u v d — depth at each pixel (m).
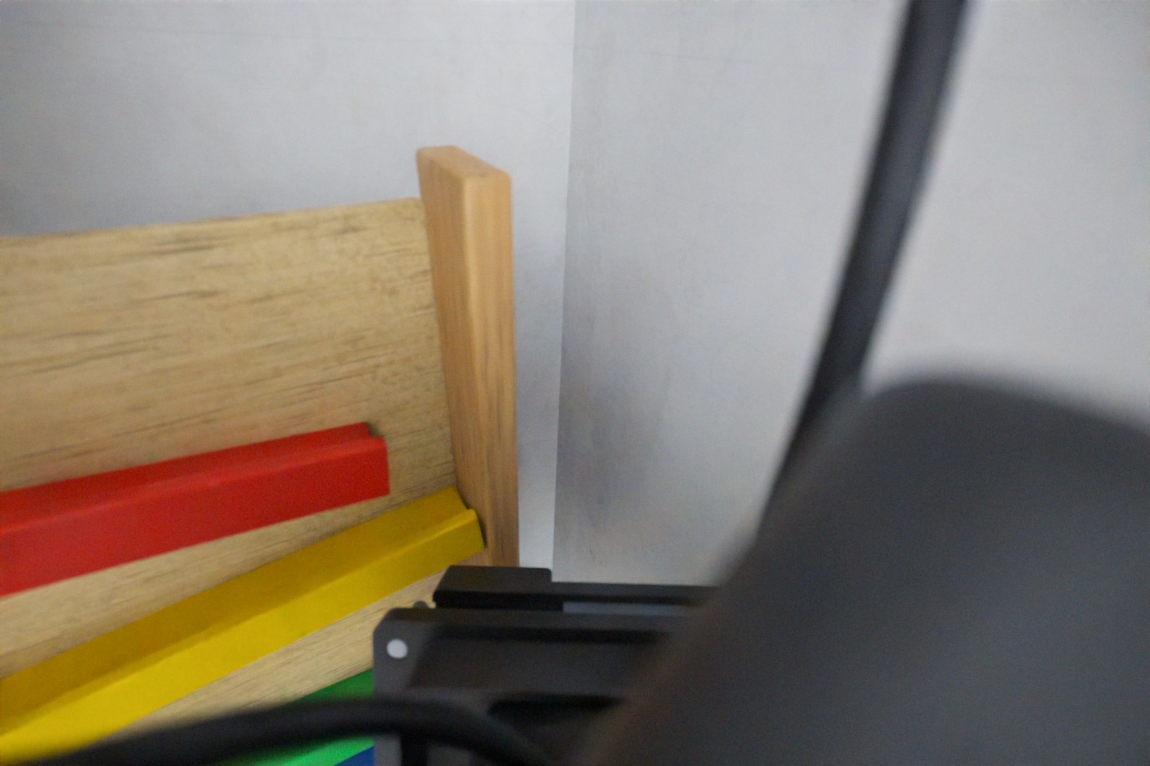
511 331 0.131
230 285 0.122
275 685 0.204
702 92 0.138
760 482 0.158
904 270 0.105
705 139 0.142
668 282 0.171
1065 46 0.078
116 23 0.129
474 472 0.164
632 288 0.190
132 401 0.125
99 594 0.147
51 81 0.129
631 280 0.190
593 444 0.253
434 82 0.168
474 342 0.128
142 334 0.118
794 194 0.122
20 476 0.122
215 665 0.144
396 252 0.136
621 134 0.173
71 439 0.123
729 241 0.144
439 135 0.177
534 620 0.124
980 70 0.087
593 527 0.279
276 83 0.149
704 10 0.131
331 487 0.131
